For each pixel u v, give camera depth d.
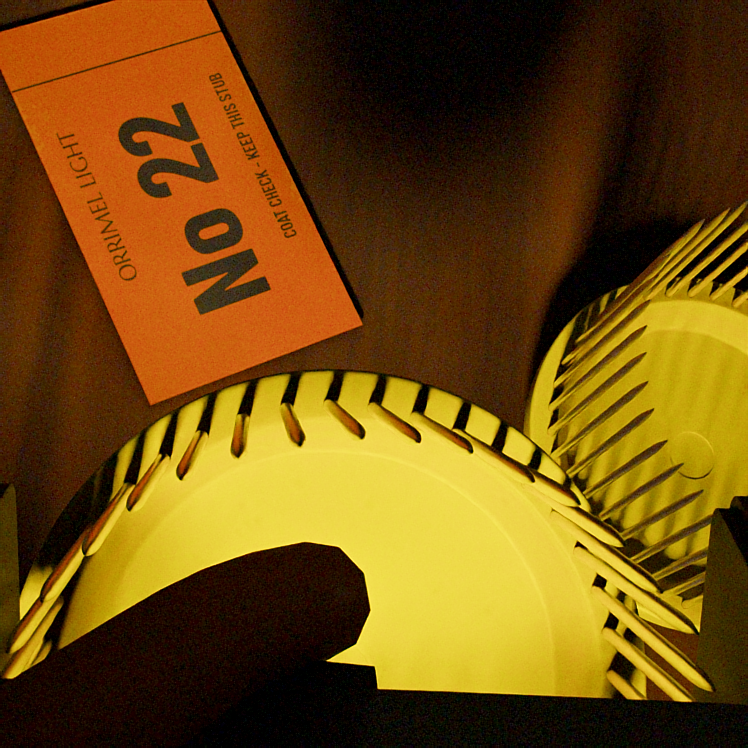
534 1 0.389
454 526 0.204
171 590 0.088
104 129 0.346
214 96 0.356
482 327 0.356
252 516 0.202
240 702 0.095
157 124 0.350
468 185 0.367
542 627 0.205
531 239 0.367
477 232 0.364
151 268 0.338
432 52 0.377
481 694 0.100
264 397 0.195
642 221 0.376
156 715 0.079
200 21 0.361
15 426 0.322
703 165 0.385
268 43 0.366
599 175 0.377
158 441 0.194
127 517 0.195
